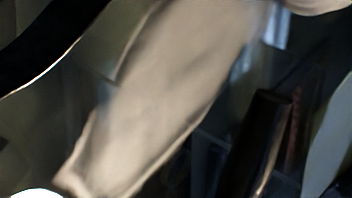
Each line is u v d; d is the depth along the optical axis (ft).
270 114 1.184
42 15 0.713
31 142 3.392
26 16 3.016
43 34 0.701
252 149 1.198
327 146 1.682
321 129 1.593
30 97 3.251
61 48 0.685
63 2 0.709
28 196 3.550
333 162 1.773
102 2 0.690
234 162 1.214
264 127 1.188
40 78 3.250
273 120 1.187
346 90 1.620
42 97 3.316
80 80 3.428
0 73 0.680
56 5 0.711
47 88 3.317
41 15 0.713
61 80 3.372
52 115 3.429
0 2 2.713
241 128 1.214
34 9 3.035
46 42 0.694
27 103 3.253
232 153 1.221
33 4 3.018
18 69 0.682
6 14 2.763
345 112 1.679
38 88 3.268
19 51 0.697
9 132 3.240
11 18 2.795
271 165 1.216
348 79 1.599
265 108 1.184
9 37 2.829
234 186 1.219
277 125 1.192
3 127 3.195
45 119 3.401
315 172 1.688
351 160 1.890
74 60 3.273
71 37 0.687
